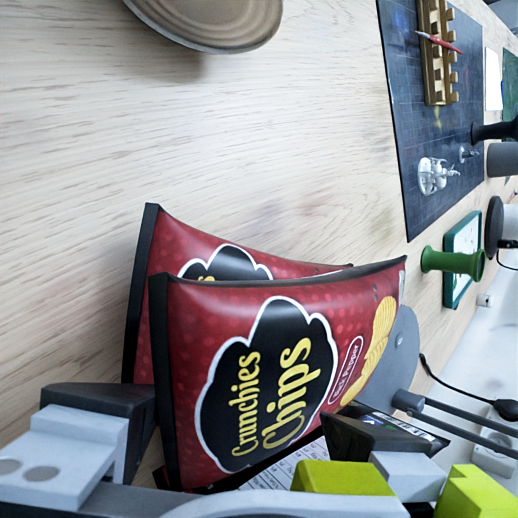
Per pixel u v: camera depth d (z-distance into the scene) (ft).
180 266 0.407
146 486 0.551
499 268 3.158
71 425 0.205
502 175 1.975
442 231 1.480
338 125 0.753
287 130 0.635
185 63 0.439
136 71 0.391
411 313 1.219
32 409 0.383
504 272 3.056
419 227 1.232
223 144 0.532
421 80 1.021
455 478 0.274
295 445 0.547
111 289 0.444
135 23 0.370
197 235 0.421
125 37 0.367
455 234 1.461
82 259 0.403
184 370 0.312
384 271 0.561
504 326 2.298
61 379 0.409
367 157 0.878
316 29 0.621
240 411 0.367
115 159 0.404
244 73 0.522
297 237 0.735
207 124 0.498
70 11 0.313
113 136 0.393
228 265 0.453
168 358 0.311
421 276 1.370
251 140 0.575
